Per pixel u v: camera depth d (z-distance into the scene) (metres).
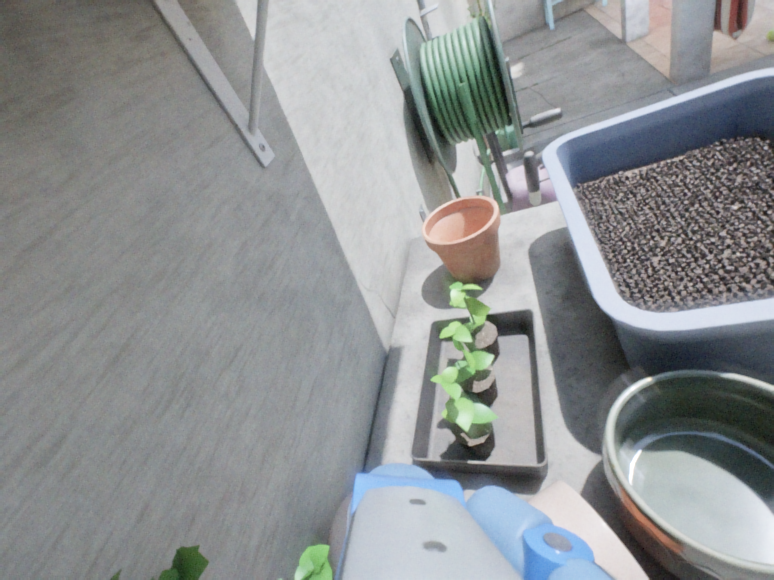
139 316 0.221
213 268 0.276
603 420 0.329
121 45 0.243
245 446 0.272
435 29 1.462
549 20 4.035
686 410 0.283
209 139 0.296
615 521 0.277
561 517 0.229
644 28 2.880
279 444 0.302
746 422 0.261
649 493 0.272
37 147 0.190
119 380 0.204
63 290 0.189
